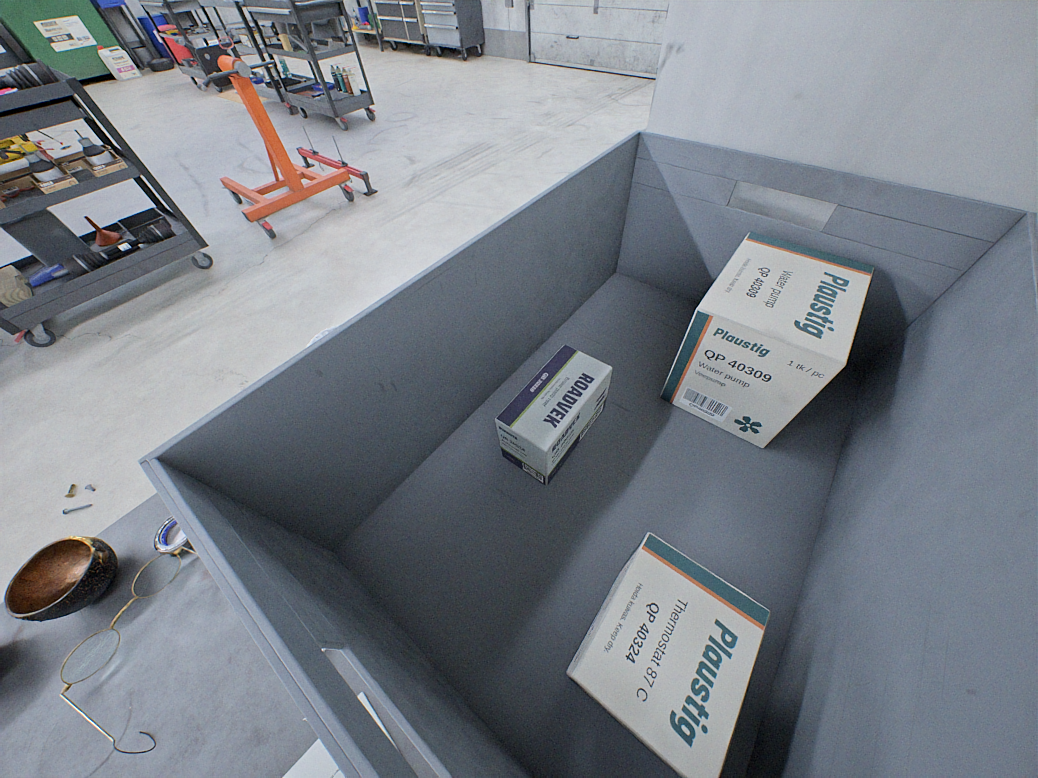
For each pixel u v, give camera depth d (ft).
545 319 1.669
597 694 0.719
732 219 1.549
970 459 0.752
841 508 1.136
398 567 1.183
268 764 0.924
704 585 0.828
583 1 13.541
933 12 1.087
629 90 13.071
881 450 1.102
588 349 1.741
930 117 1.220
